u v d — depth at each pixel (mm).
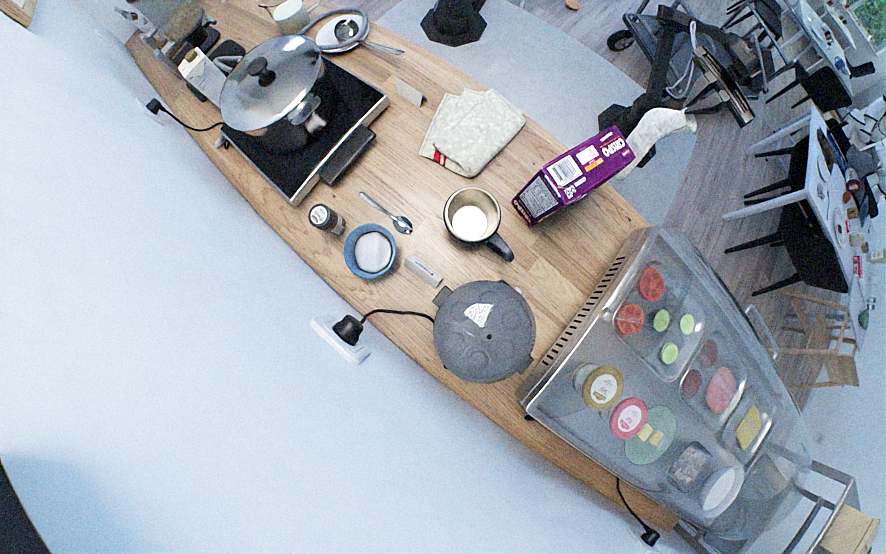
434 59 681
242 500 110
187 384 145
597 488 597
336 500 161
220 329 223
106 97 295
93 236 141
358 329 423
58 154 130
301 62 479
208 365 177
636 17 1338
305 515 132
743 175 1591
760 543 977
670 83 1332
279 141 551
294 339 324
